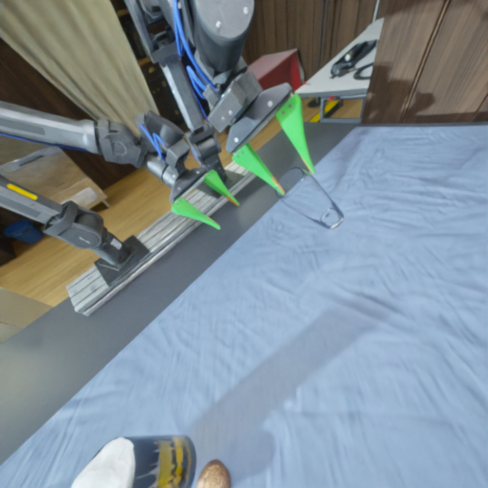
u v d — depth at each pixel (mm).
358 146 750
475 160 578
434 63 768
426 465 303
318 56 2895
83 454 410
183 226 681
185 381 427
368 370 364
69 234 511
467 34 707
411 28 747
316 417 346
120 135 424
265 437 349
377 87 873
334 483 309
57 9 2221
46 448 434
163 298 568
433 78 787
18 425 476
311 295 463
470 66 734
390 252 479
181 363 450
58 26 2220
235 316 479
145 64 3387
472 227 472
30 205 469
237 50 257
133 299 595
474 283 409
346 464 315
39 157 2168
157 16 470
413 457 308
